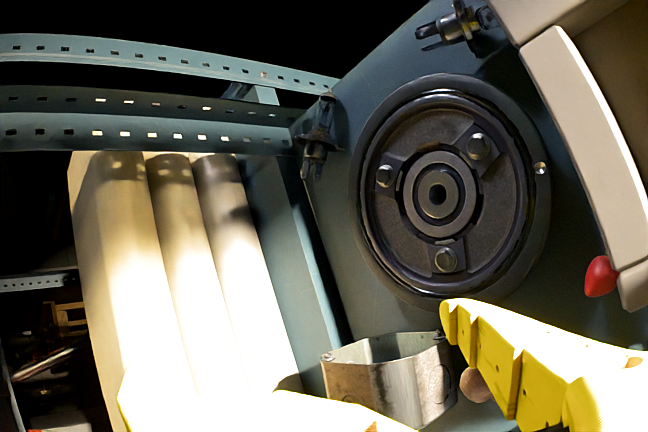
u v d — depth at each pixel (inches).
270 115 18.45
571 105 6.84
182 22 109.92
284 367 16.15
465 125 10.83
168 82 101.47
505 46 10.51
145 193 15.51
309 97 70.25
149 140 13.79
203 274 15.97
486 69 11.06
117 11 108.40
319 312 16.03
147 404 2.58
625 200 6.15
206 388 14.44
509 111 9.63
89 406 233.54
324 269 16.85
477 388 9.97
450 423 12.46
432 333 12.93
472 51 10.57
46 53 12.67
